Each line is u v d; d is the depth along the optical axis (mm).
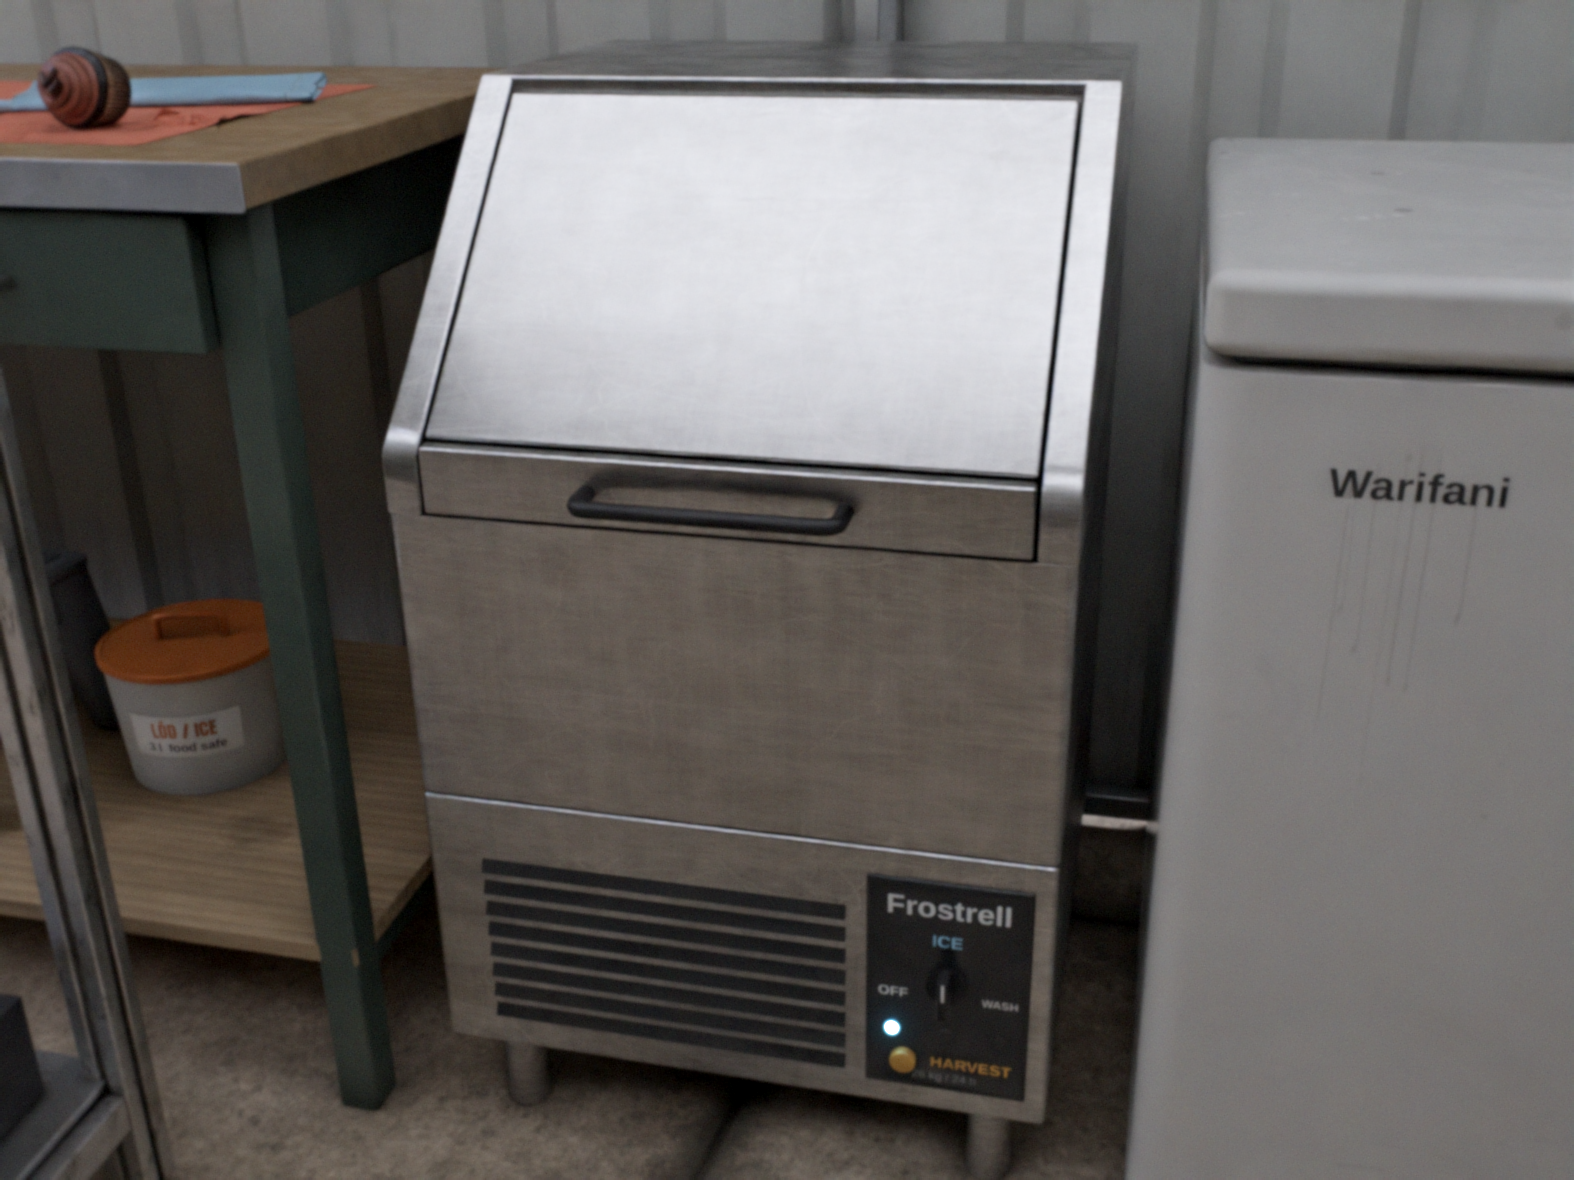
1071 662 1172
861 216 1238
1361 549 1030
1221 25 1582
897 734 1226
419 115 1387
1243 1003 1185
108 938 1304
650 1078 1548
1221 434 1026
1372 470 1009
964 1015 1311
